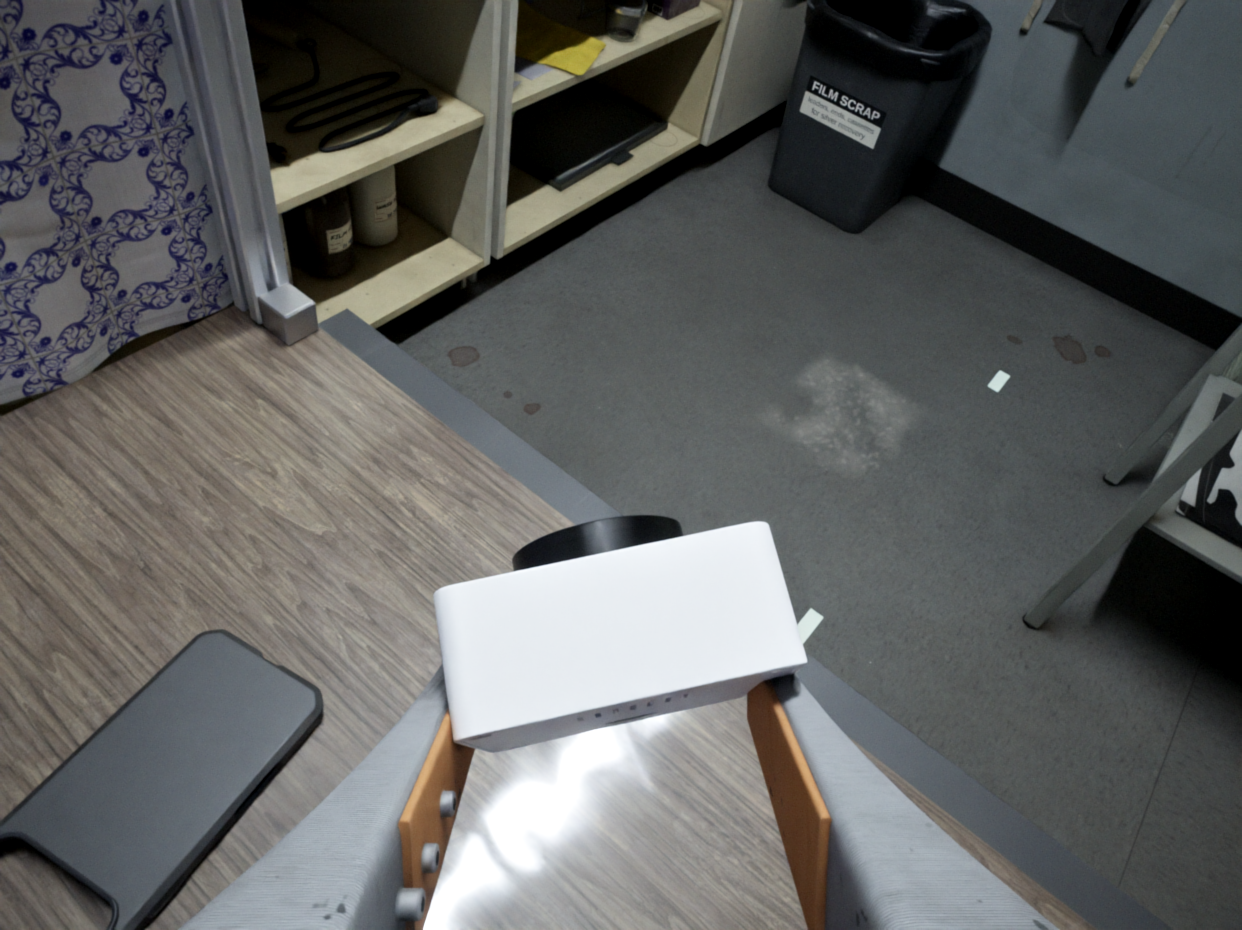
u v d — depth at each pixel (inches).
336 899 3.23
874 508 65.21
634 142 82.98
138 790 16.47
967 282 85.94
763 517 63.03
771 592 4.90
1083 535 66.68
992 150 87.66
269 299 24.52
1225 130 75.20
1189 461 47.38
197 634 19.08
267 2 66.02
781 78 91.76
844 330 78.25
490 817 17.56
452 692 4.75
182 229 23.04
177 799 16.47
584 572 4.94
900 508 65.61
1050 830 51.31
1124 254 85.26
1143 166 80.31
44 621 18.77
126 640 18.77
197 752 17.06
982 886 3.29
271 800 17.16
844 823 3.72
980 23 79.59
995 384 76.55
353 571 20.64
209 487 21.53
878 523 64.33
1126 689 58.37
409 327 70.01
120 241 22.25
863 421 71.06
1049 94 81.90
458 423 24.23
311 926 3.08
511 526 22.14
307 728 17.76
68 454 21.53
